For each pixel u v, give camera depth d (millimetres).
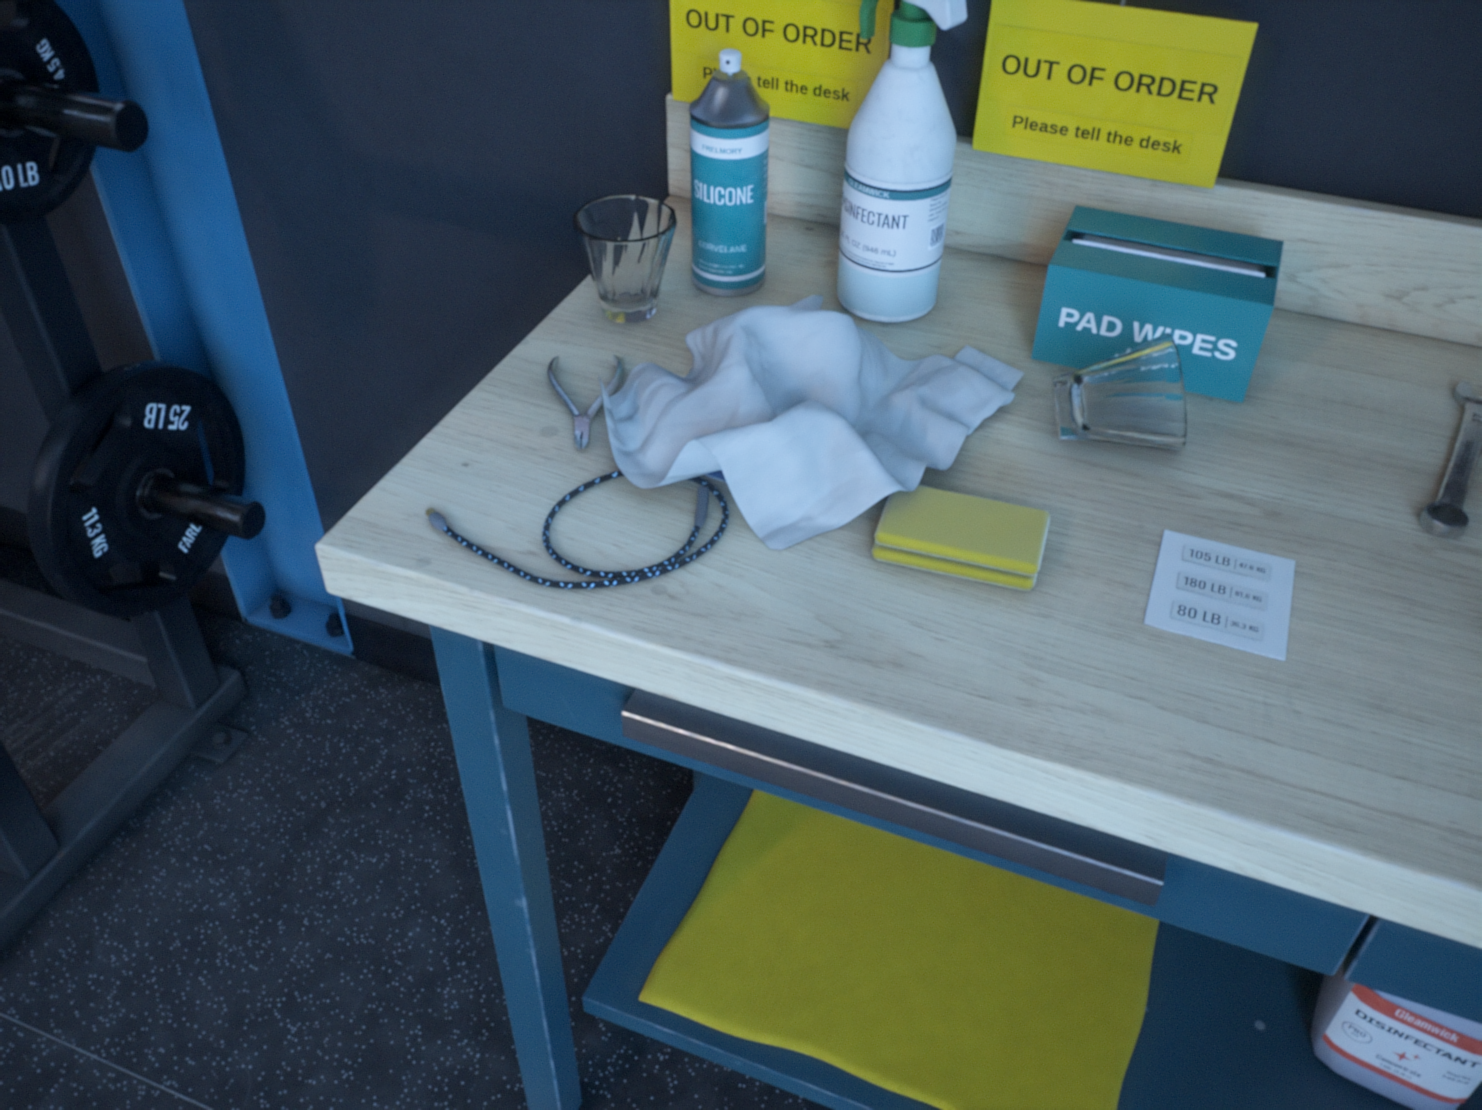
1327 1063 1314
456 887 1696
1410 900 669
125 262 1652
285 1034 1536
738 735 856
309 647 2036
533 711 962
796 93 1109
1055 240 1131
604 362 1019
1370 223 1023
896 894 1470
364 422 1667
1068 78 1014
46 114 1243
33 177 1340
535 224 1366
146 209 1655
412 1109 1467
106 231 1629
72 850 1687
